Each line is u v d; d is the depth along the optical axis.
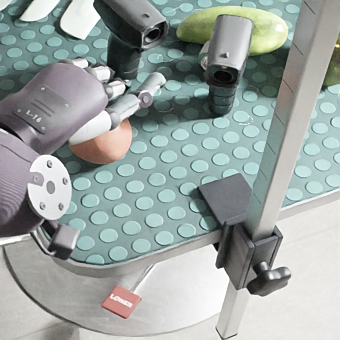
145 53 1.082
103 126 0.684
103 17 0.946
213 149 1.002
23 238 1.582
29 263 1.756
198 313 1.722
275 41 1.056
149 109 1.030
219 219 0.937
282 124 0.707
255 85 1.064
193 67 1.074
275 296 1.772
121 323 1.696
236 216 0.917
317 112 1.047
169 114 1.028
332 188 0.983
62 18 1.101
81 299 1.715
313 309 1.760
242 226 0.928
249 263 0.941
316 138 1.023
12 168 0.482
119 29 0.933
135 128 1.012
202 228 0.939
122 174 0.973
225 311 1.131
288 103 0.678
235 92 0.981
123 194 0.957
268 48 1.060
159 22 0.903
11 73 1.048
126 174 0.973
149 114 1.025
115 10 0.915
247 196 0.957
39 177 0.503
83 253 0.911
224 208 0.946
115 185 0.963
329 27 0.590
